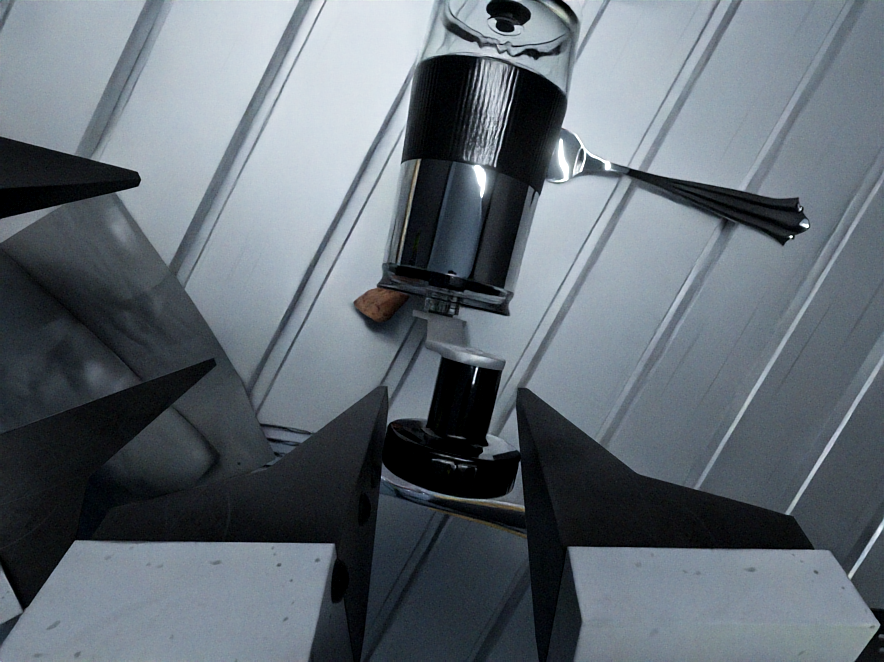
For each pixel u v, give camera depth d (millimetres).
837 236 307
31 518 122
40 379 248
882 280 306
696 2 275
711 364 304
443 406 121
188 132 262
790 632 69
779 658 72
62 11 249
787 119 298
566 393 298
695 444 310
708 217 292
